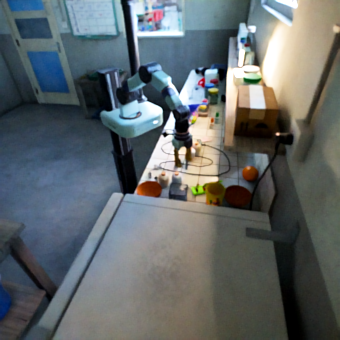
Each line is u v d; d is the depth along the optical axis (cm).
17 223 112.2
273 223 81.3
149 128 114.8
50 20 341.2
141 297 52.4
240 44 164.8
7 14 350.4
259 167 111.1
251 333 46.1
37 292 137.4
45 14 337.7
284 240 61.9
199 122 167.2
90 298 52.8
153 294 52.8
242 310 49.4
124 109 109.4
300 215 58.4
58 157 291.5
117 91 105.4
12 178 262.2
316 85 57.0
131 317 49.3
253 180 112.0
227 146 78.5
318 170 51.1
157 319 48.8
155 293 53.0
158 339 46.0
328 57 48.2
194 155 127.9
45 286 139.5
